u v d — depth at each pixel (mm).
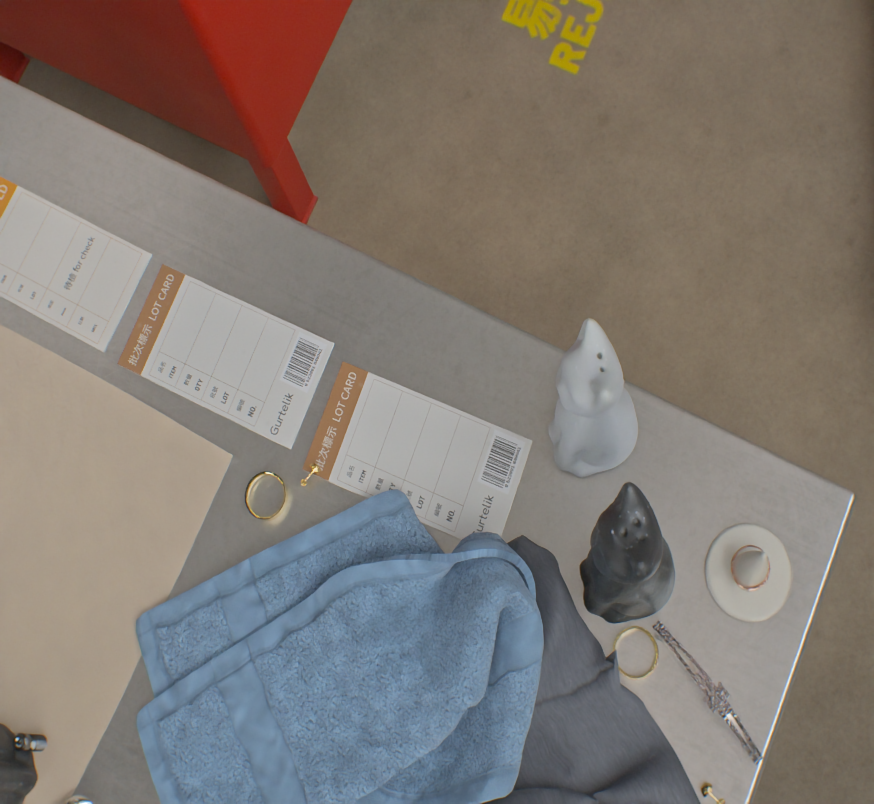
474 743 553
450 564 564
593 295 1368
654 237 1376
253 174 1464
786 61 1413
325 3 1255
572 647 568
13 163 694
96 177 685
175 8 1015
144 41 1124
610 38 1450
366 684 563
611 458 583
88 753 598
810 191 1367
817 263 1344
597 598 545
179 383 643
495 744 541
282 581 600
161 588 615
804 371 1314
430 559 562
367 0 1508
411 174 1437
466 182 1425
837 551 579
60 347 659
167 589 615
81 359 656
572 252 1385
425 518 607
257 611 597
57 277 669
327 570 600
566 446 567
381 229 1423
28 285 670
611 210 1392
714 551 582
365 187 1440
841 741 1210
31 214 682
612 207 1393
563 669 568
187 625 600
